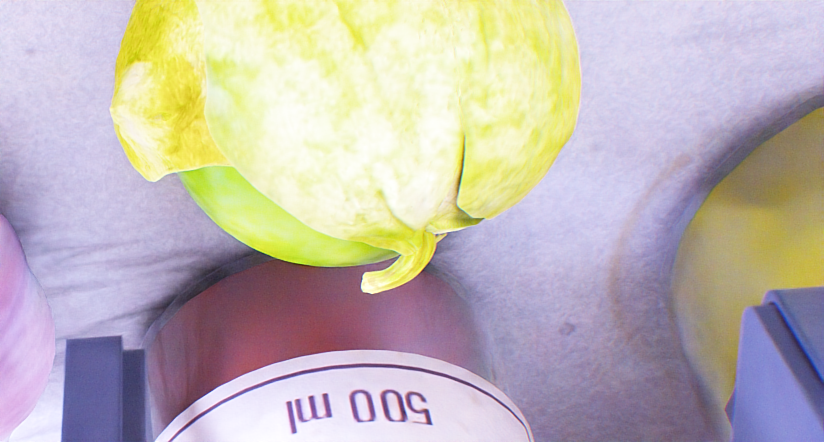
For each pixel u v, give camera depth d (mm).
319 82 230
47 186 299
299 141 232
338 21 230
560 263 318
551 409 343
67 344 168
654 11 283
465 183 236
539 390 339
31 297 286
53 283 313
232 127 235
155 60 241
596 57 288
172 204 303
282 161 234
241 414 283
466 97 233
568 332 329
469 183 237
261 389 285
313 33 231
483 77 233
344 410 277
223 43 234
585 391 340
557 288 322
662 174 306
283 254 253
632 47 287
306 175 234
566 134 248
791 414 157
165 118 239
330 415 277
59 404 334
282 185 236
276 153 234
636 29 285
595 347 332
